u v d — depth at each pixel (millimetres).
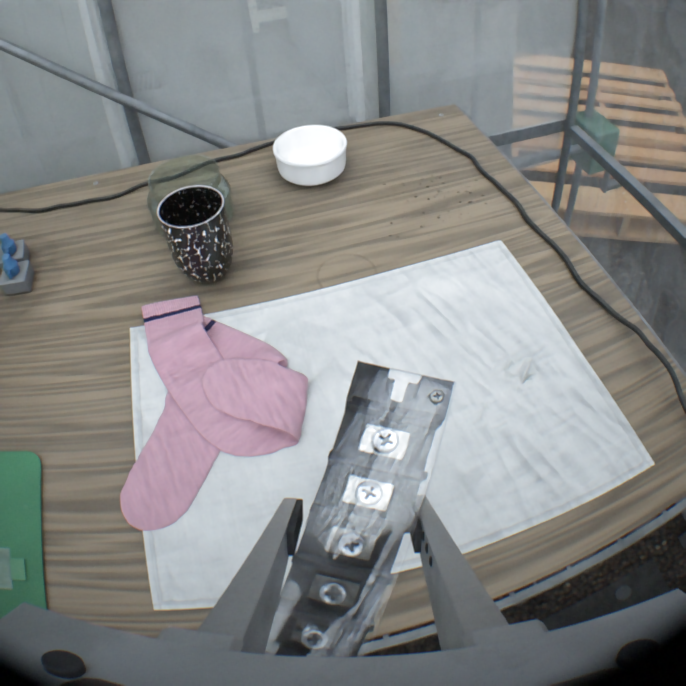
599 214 1594
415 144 831
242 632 70
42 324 572
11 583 292
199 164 823
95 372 515
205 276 597
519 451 405
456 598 81
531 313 538
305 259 646
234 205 743
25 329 565
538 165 1828
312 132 813
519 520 348
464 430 434
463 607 77
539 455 398
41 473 403
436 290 584
